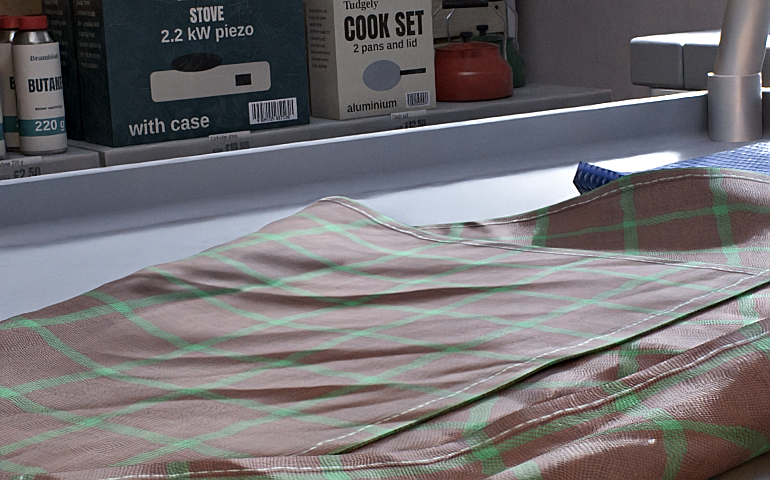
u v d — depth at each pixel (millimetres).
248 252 504
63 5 2589
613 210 553
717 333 415
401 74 2764
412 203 643
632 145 755
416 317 441
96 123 2543
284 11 2631
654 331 420
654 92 1026
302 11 2648
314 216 550
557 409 329
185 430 350
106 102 2500
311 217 549
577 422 322
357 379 385
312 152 666
